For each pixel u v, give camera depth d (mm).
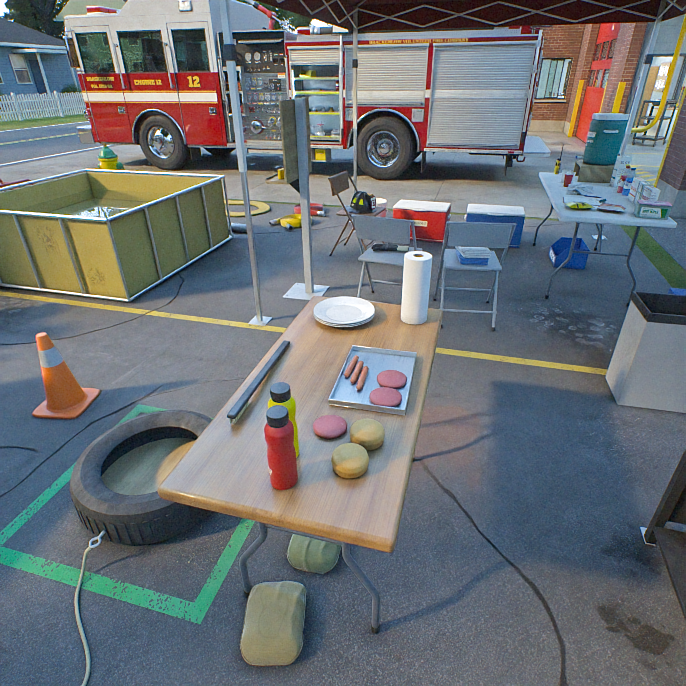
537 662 1469
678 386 2480
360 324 1856
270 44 7812
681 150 5904
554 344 3204
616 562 1769
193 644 1523
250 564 1772
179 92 8433
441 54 7123
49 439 2394
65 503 2032
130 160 10500
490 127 7398
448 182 8089
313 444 1284
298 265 4581
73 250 3739
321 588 1687
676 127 6152
